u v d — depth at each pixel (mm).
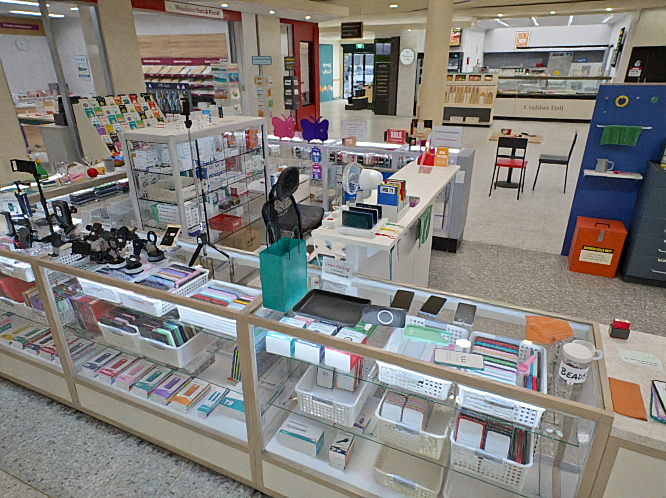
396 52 14675
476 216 5523
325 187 4805
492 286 3822
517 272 4071
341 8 10041
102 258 2046
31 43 11657
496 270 4111
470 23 12924
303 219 3753
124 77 6917
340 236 1950
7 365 2658
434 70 8267
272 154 9203
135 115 6859
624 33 12753
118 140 6476
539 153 9148
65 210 2415
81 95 12478
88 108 6237
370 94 18407
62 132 6410
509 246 4635
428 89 8434
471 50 15680
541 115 13607
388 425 1607
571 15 12439
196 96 10795
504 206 5891
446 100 12980
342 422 1736
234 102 8687
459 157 4084
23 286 2517
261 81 9442
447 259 4340
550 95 13352
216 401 2134
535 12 12015
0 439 2315
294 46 11183
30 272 2261
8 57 11232
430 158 3215
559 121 13506
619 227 3905
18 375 2644
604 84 3768
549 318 1601
